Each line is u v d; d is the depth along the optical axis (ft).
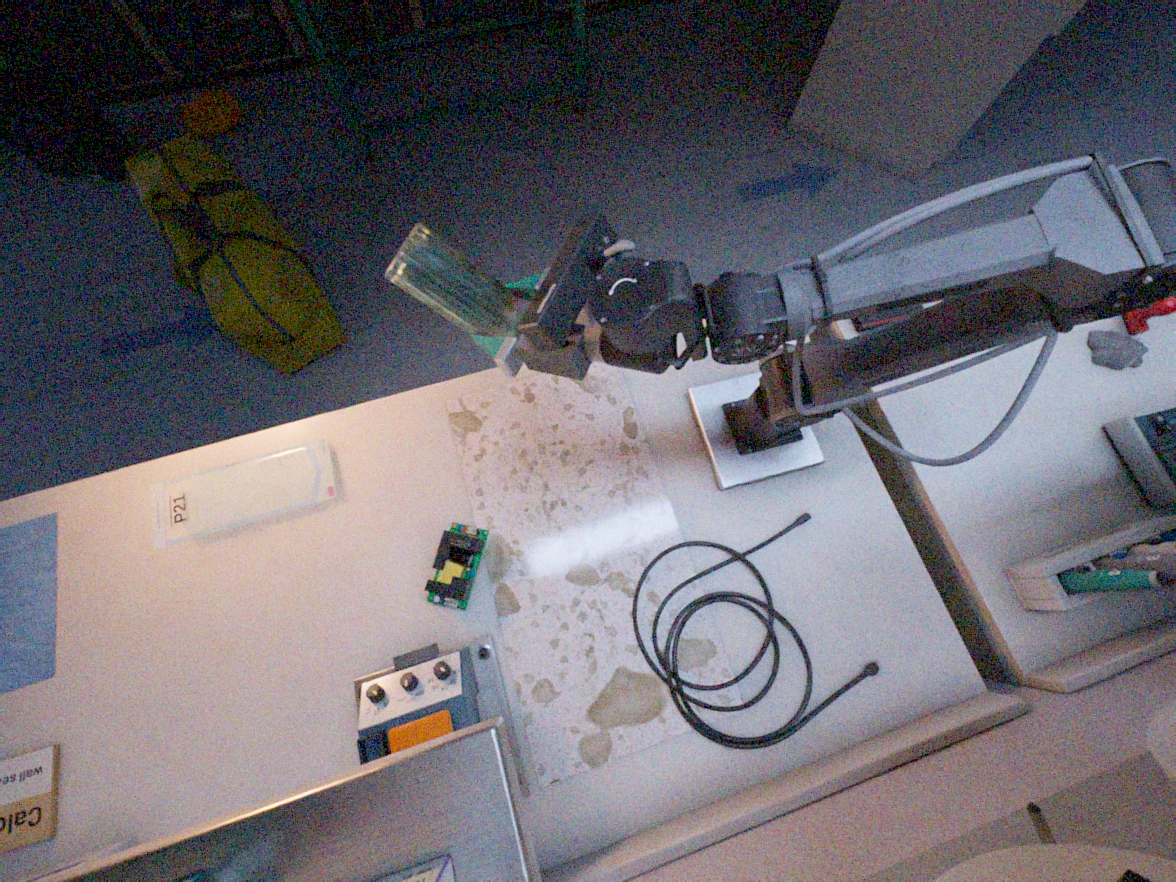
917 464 2.270
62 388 5.351
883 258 1.194
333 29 6.483
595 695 1.920
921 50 5.414
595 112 6.866
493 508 2.137
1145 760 1.300
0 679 1.879
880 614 2.056
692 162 6.635
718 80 7.138
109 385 5.379
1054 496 2.242
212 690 1.892
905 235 6.361
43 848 1.722
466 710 1.674
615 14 7.514
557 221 6.258
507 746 0.763
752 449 2.197
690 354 1.345
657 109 6.921
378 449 2.212
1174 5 8.006
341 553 2.066
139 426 5.244
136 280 5.801
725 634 2.013
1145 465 2.207
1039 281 1.145
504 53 7.176
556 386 2.327
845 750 1.880
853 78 5.959
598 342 1.394
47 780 1.763
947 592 2.284
